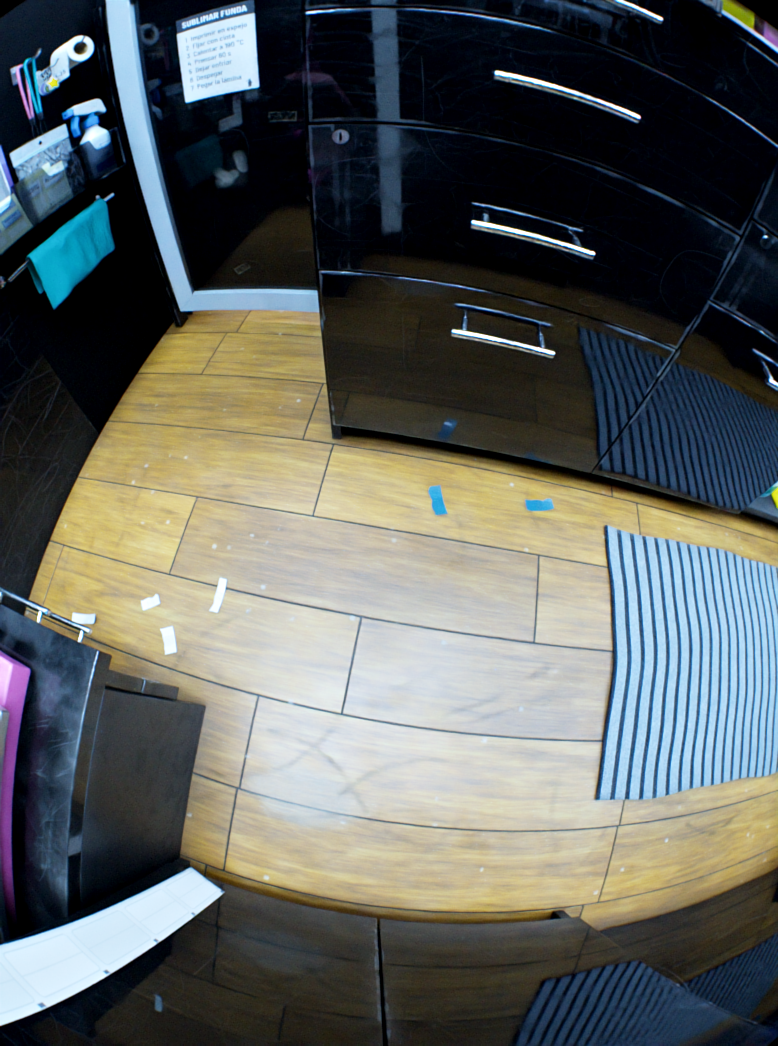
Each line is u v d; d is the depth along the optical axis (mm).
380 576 656
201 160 511
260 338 888
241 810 496
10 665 250
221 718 555
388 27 144
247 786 513
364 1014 168
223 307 862
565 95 165
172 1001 125
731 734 523
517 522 702
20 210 303
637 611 630
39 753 254
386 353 534
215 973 186
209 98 380
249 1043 102
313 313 930
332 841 484
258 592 640
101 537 669
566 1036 108
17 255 373
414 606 638
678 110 140
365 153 281
